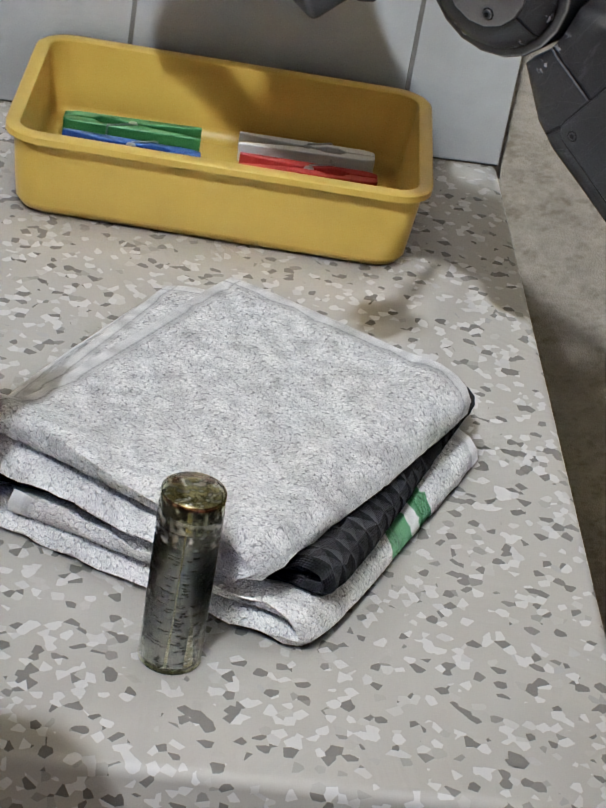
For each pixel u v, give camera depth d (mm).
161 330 881
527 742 758
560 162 1186
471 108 1159
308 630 776
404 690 772
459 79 1151
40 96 1092
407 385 871
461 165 1172
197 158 1021
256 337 887
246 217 1037
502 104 1159
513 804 730
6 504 819
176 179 1027
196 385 848
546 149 1182
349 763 733
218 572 785
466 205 1129
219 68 1125
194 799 722
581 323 1239
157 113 1137
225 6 1126
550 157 1184
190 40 1136
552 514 887
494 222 1117
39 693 740
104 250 1024
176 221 1041
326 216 1034
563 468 921
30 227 1032
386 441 838
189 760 722
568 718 773
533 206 1199
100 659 761
